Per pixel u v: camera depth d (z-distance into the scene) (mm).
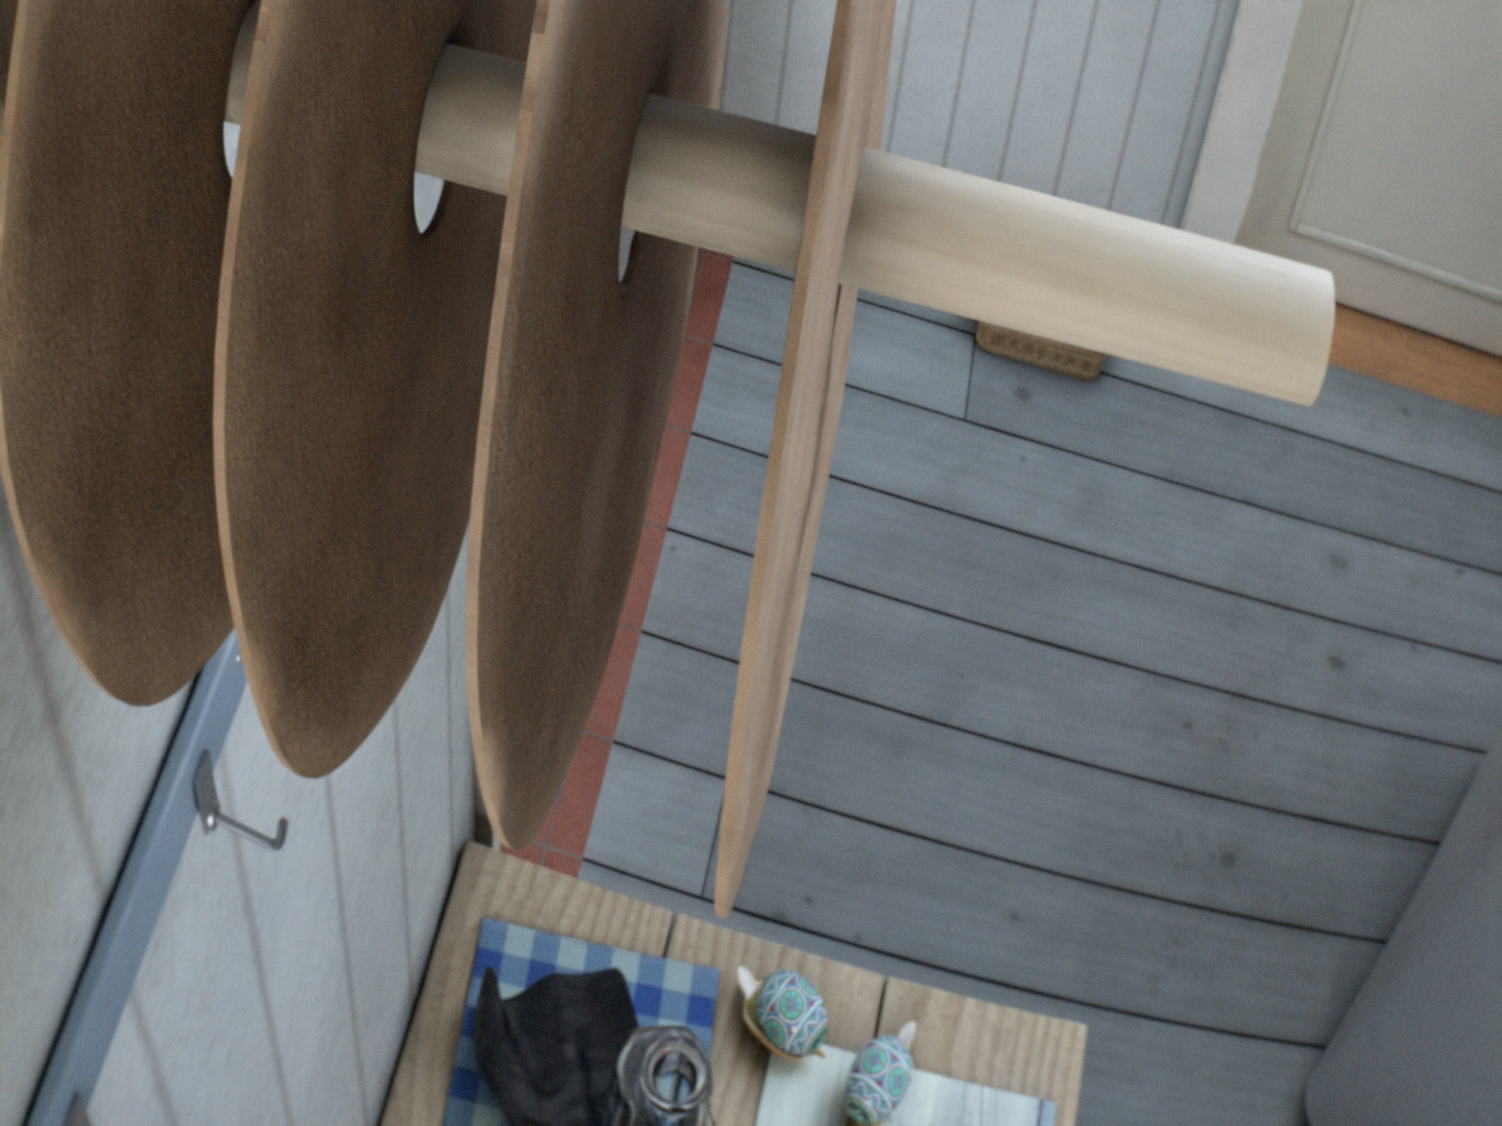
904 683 2320
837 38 281
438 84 398
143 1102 640
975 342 2708
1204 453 2582
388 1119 1119
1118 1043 1982
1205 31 2476
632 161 387
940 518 2495
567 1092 1102
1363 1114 1738
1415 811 2170
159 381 392
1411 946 1644
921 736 2268
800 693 2307
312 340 342
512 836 369
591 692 443
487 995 1124
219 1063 737
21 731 489
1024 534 2483
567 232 328
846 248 379
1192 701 2302
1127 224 370
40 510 340
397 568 429
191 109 388
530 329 307
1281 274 360
